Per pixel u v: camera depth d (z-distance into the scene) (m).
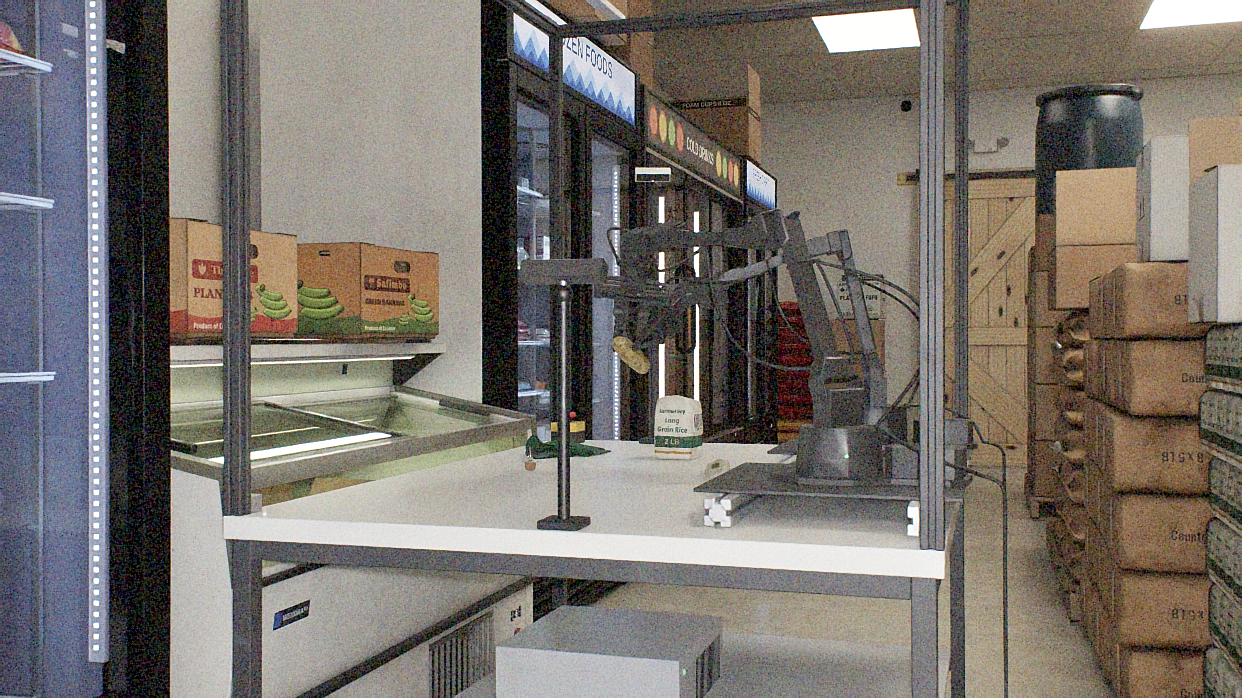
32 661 1.851
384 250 2.968
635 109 4.735
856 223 9.248
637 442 3.057
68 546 1.847
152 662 1.810
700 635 2.382
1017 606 4.332
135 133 1.792
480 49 3.472
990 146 8.906
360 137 3.587
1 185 1.879
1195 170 2.778
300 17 3.643
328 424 2.668
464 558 1.704
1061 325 4.606
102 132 1.812
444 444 2.791
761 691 2.518
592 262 1.667
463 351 3.493
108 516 1.741
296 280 2.675
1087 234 4.102
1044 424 6.351
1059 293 4.102
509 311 3.457
